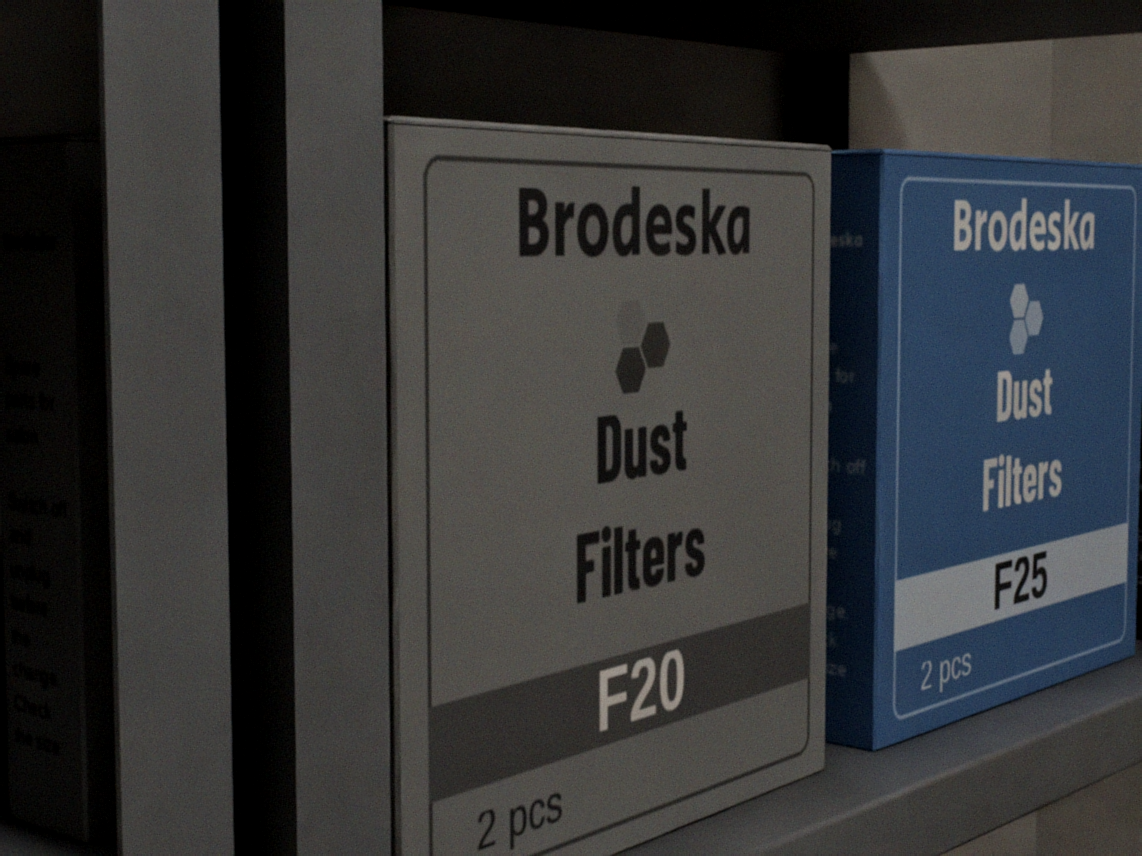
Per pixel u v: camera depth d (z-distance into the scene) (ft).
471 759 1.906
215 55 1.490
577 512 2.014
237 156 1.588
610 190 2.027
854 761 2.477
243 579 1.621
